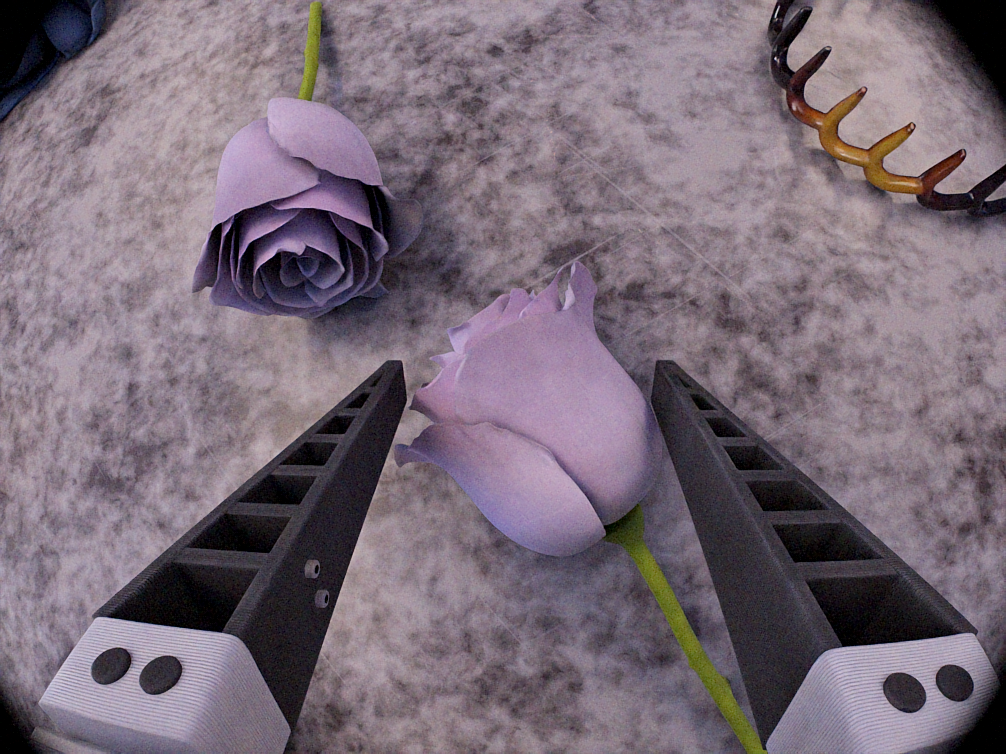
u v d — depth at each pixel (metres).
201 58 0.206
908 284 0.148
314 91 0.192
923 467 0.138
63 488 0.175
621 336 0.157
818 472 0.142
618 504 0.111
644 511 0.147
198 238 0.186
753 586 0.066
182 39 0.211
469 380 0.106
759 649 0.063
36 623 0.166
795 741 0.052
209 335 0.177
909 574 0.056
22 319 0.193
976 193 0.138
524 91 0.179
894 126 0.158
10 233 0.204
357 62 0.192
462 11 0.190
